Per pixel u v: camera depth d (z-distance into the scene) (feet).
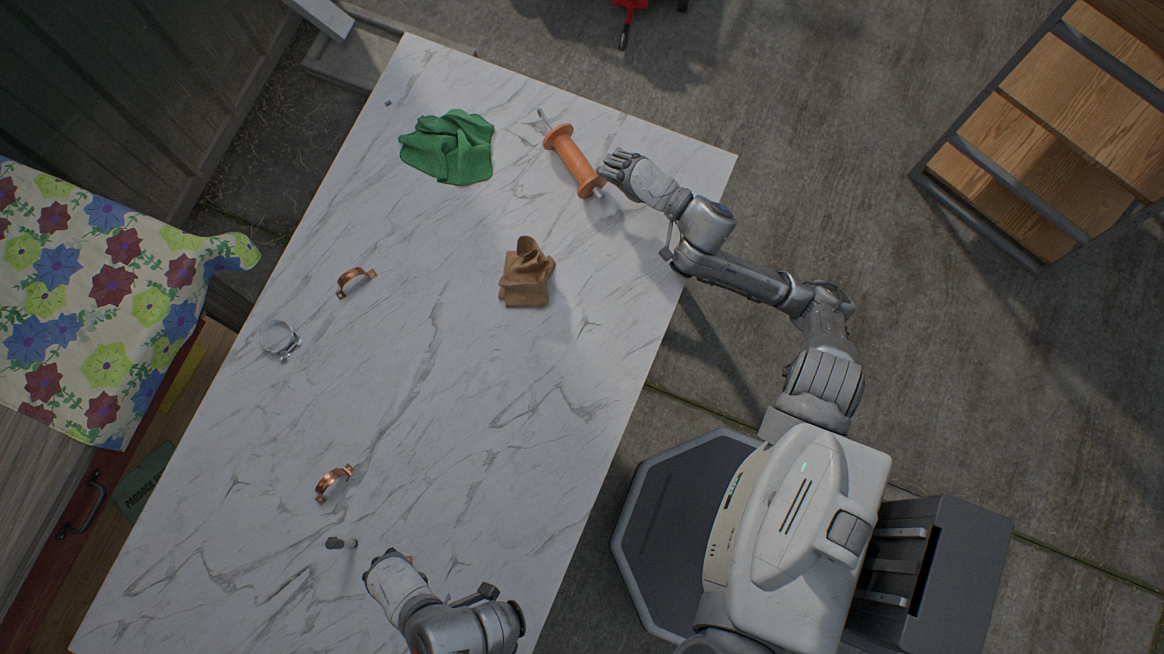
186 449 4.630
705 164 5.039
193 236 4.597
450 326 4.795
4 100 5.377
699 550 6.014
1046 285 7.383
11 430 4.320
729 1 8.208
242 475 4.587
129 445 4.886
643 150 5.070
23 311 4.489
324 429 4.648
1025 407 7.098
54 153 5.934
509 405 4.667
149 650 4.352
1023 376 7.170
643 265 4.874
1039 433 7.038
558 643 6.657
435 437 4.626
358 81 7.804
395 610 3.343
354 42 8.038
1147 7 4.864
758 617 3.421
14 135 5.489
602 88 7.973
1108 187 6.722
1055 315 7.309
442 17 8.210
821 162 7.732
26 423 4.329
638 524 6.069
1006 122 6.890
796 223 7.576
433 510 4.521
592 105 5.157
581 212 4.969
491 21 8.189
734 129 7.836
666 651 6.628
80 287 4.521
